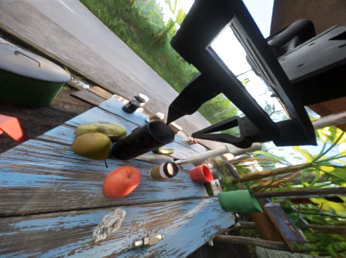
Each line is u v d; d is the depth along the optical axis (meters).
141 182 0.289
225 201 0.505
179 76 7.611
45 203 0.155
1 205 0.131
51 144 0.204
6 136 0.527
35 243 0.131
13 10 1.046
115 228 0.180
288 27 0.077
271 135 0.078
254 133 0.083
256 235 1.628
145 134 0.208
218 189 0.614
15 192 0.144
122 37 4.791
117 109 0.420
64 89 0.943
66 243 0.146
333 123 0.243
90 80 1.225
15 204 0.138
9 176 0.148
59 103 0.828
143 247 0.194
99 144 0.213
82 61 1.336
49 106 0.761
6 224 0.126
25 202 0.144
